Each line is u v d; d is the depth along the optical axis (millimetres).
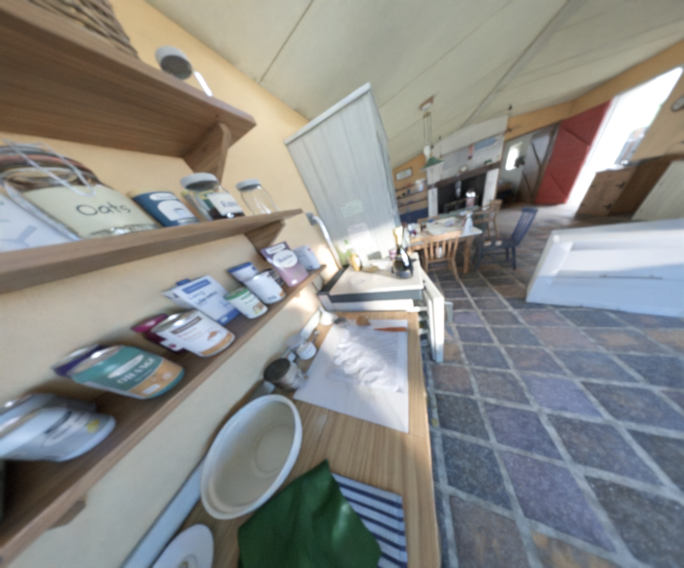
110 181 354
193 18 503
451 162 3557
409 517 301
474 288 1975
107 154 354
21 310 261
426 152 1958
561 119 3411
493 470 761
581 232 1195
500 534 626
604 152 3038
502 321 1454
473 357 1248
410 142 2871
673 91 2068
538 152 4061
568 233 1236
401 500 318
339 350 720
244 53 641
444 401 1053
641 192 2346
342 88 1029
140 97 278
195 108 330
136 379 234
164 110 314
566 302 1389
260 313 427
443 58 1178
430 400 1082
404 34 869
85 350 280
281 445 456
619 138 2890
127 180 376
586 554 554
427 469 346
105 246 198
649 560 521
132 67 236
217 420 478
